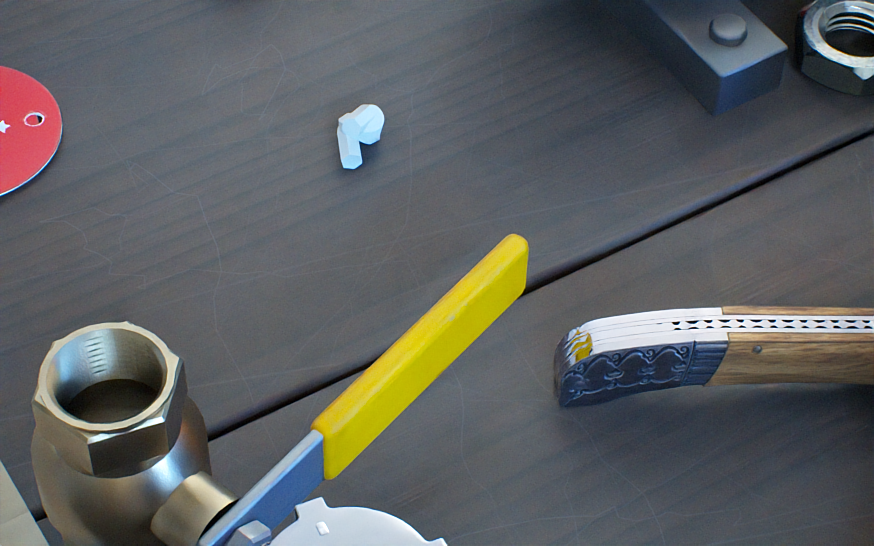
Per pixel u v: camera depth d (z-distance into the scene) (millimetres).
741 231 466
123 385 381
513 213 469
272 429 426
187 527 368
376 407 390
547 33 512
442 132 487
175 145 483
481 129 488
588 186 475
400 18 515
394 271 456
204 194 472
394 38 509
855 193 475
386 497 414
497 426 427
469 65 503
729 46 487
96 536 374
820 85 500
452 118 490
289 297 451
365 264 458
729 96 488
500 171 478
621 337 415
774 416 430
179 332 443
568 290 453
